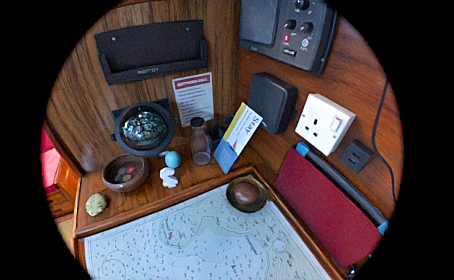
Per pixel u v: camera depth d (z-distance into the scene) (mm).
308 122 302
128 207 417
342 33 208
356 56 205
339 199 280
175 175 500
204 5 355
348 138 262
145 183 476
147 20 326
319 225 345
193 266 322
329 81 262
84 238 344
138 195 445
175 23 352
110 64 345
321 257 325
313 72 272
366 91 211
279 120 360
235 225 390
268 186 460
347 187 267
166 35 361
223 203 433
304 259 329
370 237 229
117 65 354
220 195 450
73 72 314
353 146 240
